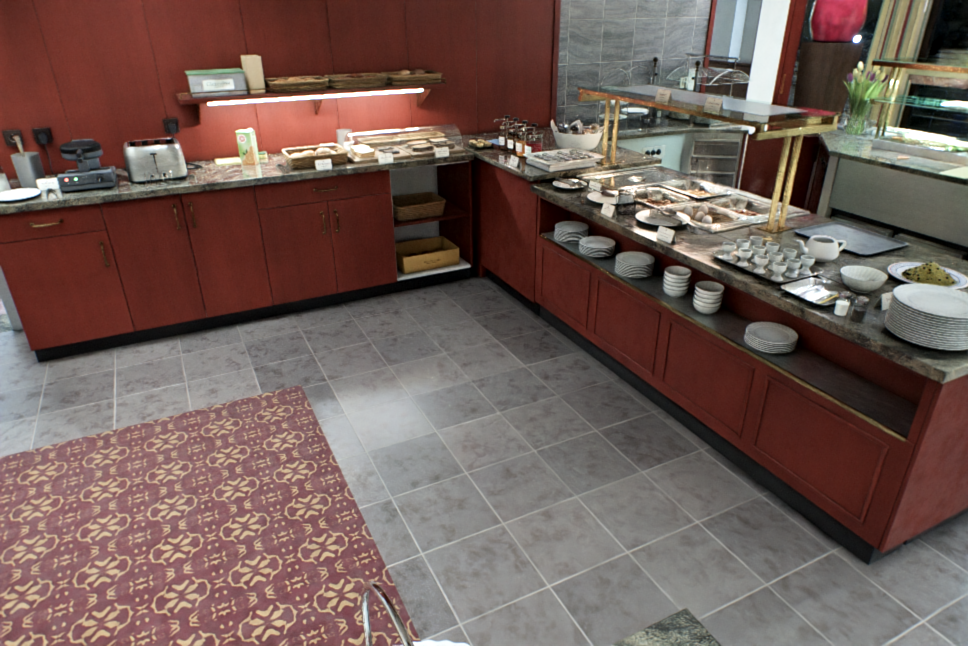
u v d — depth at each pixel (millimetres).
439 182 4783
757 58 6074
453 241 4776
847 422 2200
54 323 3509
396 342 3801
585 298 3507
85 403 3237
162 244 3596
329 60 4160
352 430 3027
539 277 3914
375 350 3715
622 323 3251
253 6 3851
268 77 4039
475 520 2502
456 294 4415
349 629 2071
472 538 2419
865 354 2327
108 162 3833
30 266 3352
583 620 2098
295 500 2605
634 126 5063
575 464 2800
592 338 3527
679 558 2329
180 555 2349
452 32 4444
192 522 2497
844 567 2289
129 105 3767
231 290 3871
